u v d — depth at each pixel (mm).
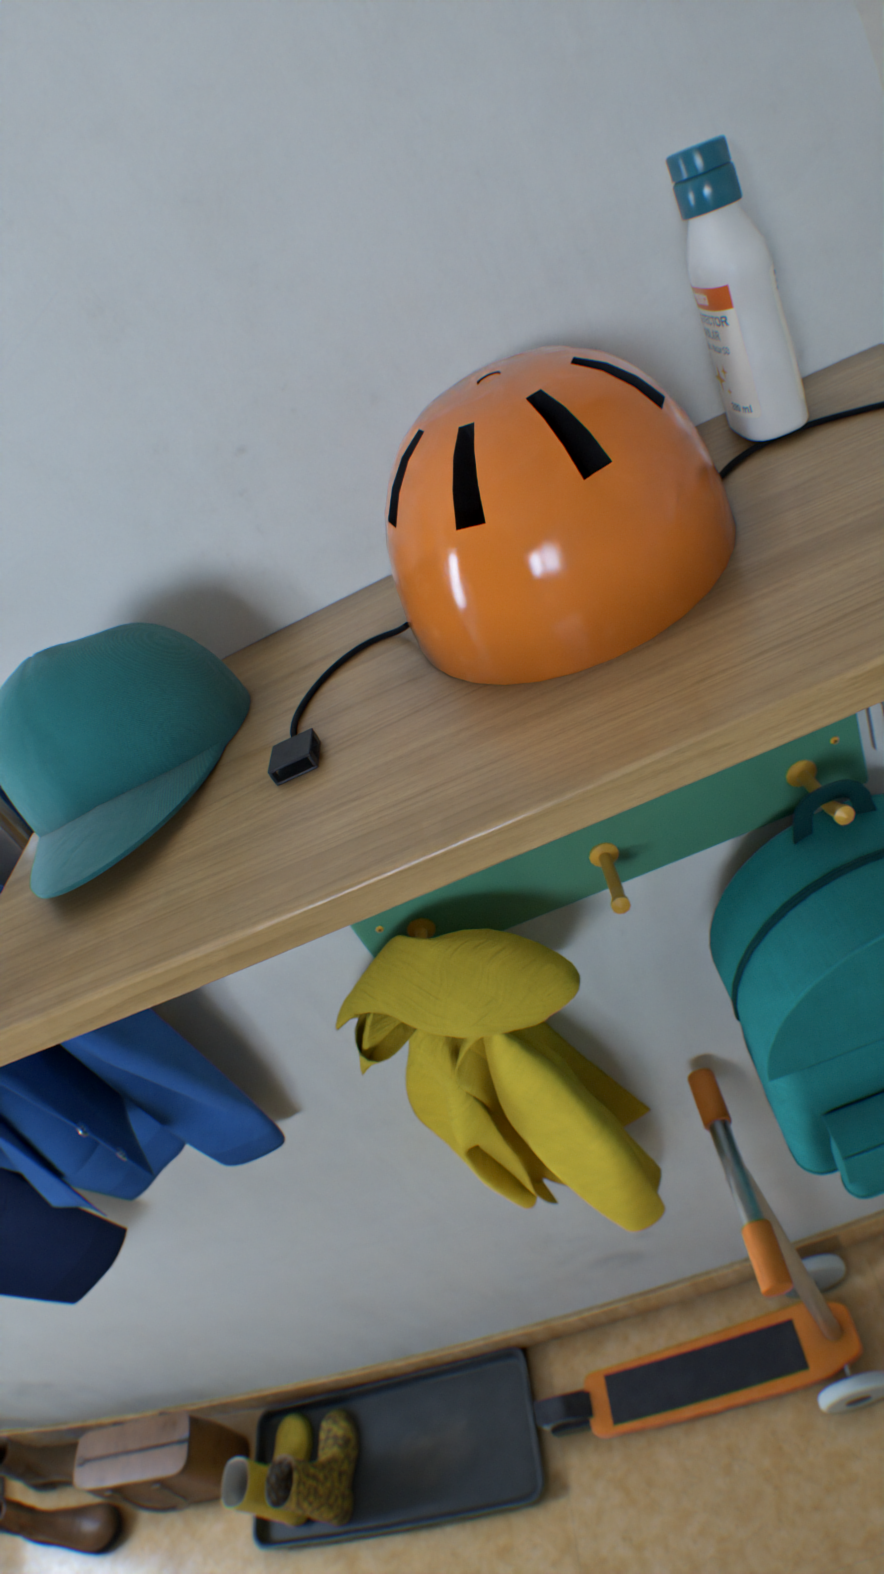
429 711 401
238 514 555
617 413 341
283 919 326
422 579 382
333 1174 1026
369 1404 1429
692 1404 1170
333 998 837
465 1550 1174
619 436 337
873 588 315
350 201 455
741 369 439
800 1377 1133
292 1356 1374
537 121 439
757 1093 1009
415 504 372
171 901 371
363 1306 1266
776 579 352
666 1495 1129
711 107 438
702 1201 1160
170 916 362
